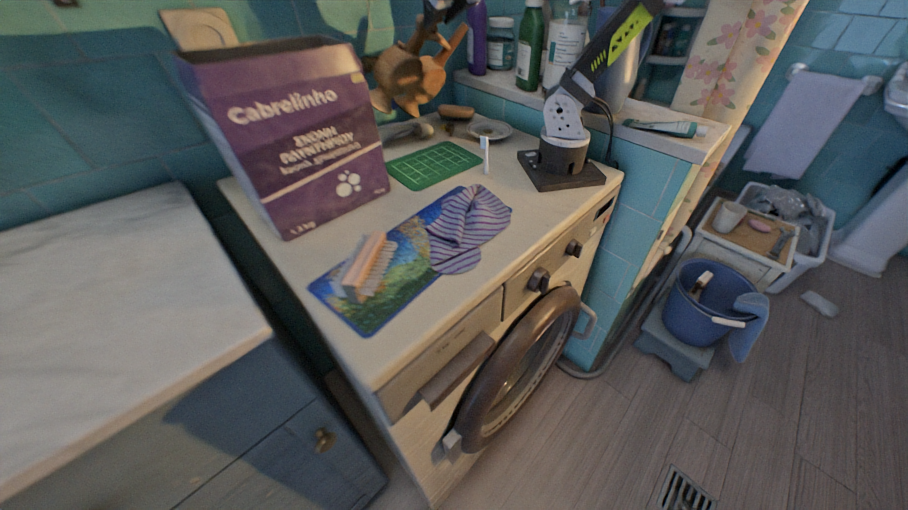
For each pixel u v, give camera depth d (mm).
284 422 459
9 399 290
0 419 278
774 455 1001
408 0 742
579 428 1039
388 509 869
